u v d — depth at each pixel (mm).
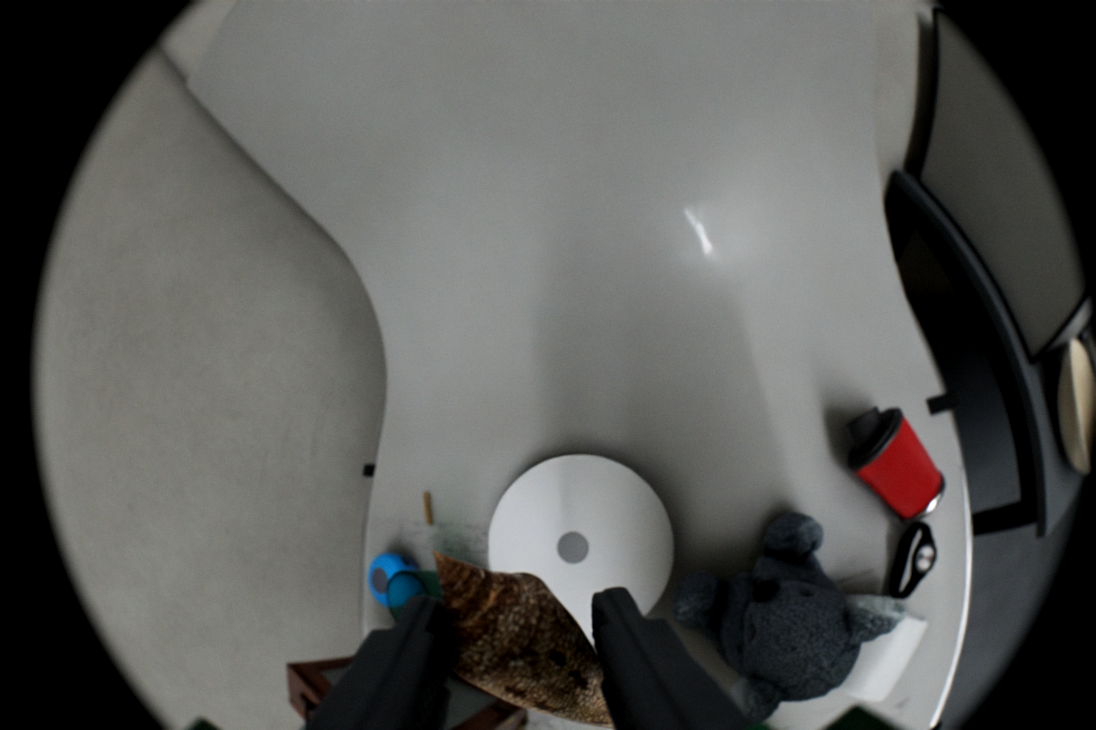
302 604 365
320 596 408
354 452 586
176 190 194
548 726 251
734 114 291
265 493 374
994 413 377
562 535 341
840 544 246
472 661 62
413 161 370
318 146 308
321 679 177
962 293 261
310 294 518
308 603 377
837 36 132
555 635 70
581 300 466
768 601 165
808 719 150
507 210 437
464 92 287
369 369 661
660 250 421
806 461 303
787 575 221
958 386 490
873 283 325
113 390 127
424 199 428
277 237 432
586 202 414
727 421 360
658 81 273
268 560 338
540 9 193
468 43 226
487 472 442
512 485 389
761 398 355
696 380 395
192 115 155
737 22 175
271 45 129
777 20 152
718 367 391
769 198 351
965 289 250
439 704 52
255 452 374
